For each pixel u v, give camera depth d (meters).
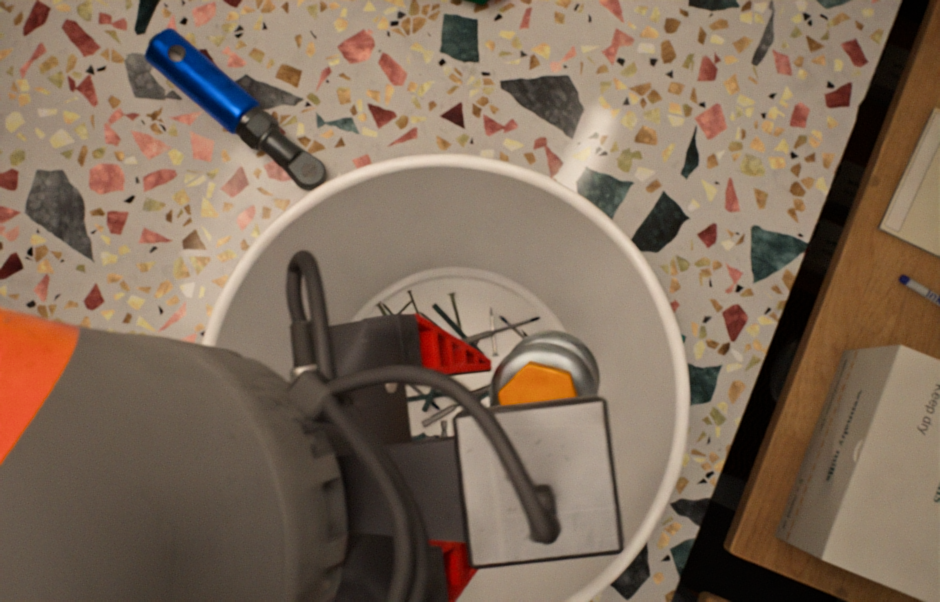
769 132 0.949
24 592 0.142
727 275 0.937
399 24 0.957
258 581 0.206
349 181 0.570
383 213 0.664
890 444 0.847
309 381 0.243
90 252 0.938
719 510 1.811
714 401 0.927
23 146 0.946
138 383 0.197
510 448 0.208
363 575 0.300
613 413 0.756
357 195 0.597
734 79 0.954
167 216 0.941
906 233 0.989
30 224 0.940
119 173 0.944
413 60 0.954
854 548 0.839
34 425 0.161
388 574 0.310
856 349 0.953
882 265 0.993
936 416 0.849
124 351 0.207
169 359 0.218
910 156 1.001
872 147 1.615
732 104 0.952
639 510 0.576
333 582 0.245
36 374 0.172
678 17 0.959
